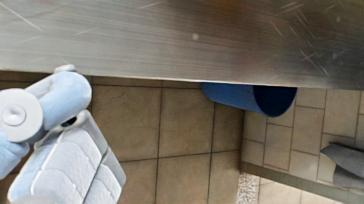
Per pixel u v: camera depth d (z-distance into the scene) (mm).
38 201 124
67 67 139
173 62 585
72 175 136
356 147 1483
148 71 559
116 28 516
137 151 1606
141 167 1630
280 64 752
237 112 1963
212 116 1854
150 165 1659
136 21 534
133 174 1609
